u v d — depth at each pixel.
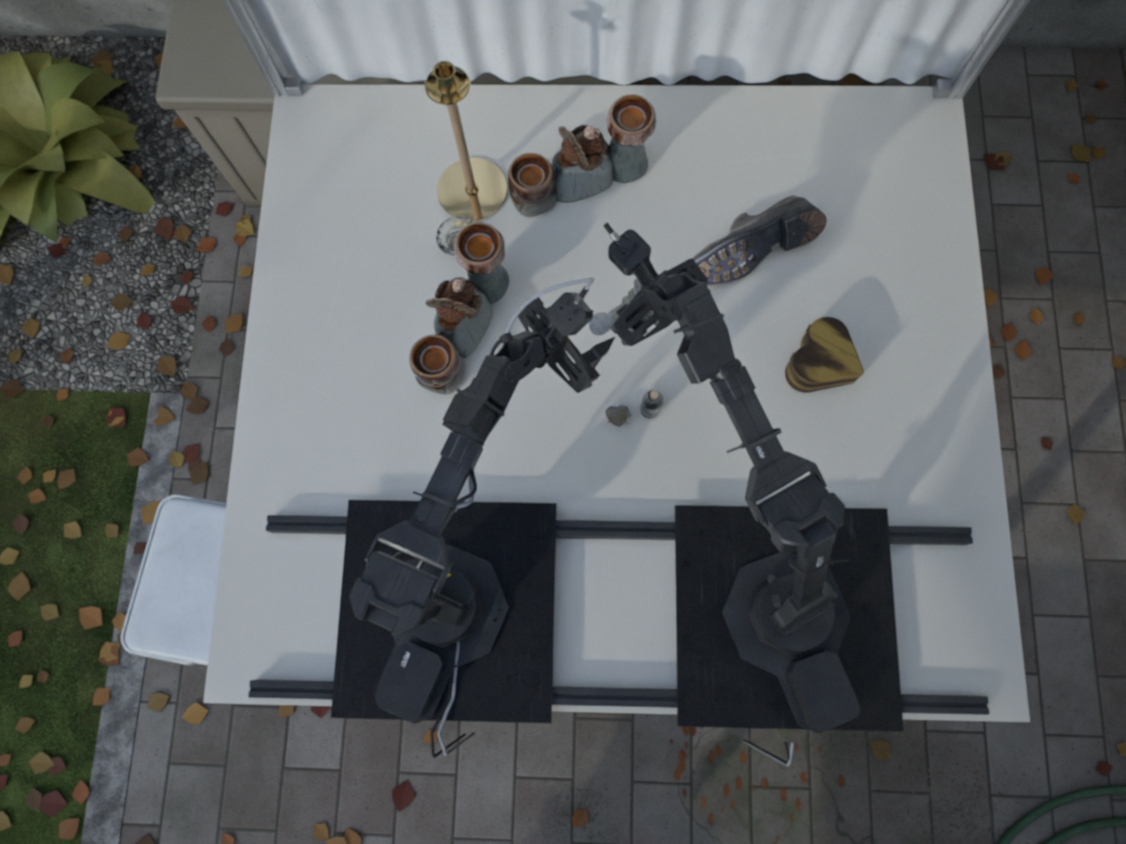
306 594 1.563
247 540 1.590
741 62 1.753
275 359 1.676
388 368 1.666
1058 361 2.438
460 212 1.737
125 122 2.682
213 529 2.034
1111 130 2.615
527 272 1.709
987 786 2.167
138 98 2.728
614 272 1.704
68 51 2.778
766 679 1.472
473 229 1.549
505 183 1.750
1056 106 2.640
